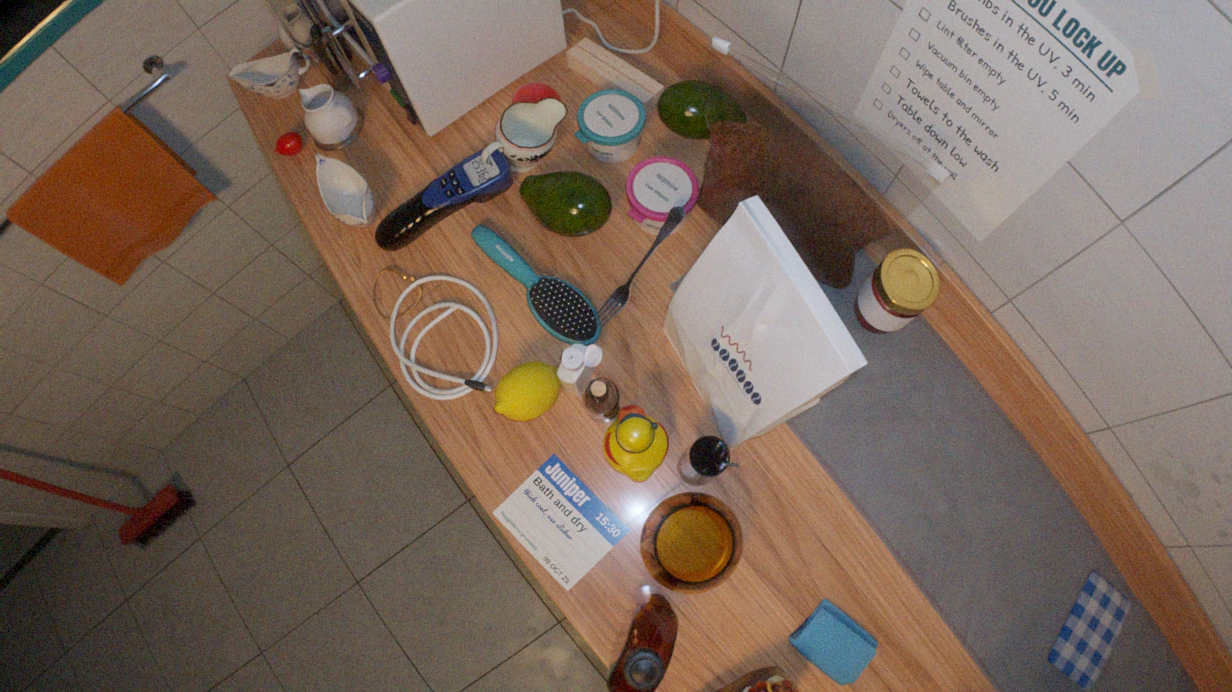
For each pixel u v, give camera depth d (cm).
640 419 60.2
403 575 148.5
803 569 62.5
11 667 137.6
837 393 68.0
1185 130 31.1
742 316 51.5
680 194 70.0
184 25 77.3
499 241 73.1
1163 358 43.8
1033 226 51.0
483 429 68.6
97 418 128.6
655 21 75.5
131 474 156.8
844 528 63.6
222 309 137.7
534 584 147.0
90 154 75.0
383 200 78.3
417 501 154.3
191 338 136.5
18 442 110.5
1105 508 59.7
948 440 65.6
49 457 122.8
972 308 64.5
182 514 154.3
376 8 57.9
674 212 67.1
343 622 144.8
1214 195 31.5
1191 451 45.0
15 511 123.8
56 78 66.6
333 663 141.3
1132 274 42.8
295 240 139.0
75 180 75.8
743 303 51.0
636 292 72.8
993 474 64.1
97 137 74.0
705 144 78.8
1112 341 49.1
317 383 165.0
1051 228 49.1
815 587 61.8
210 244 119.1
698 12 75.7
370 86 84.8
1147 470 52.3
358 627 144.4
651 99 78.2
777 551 63.2
